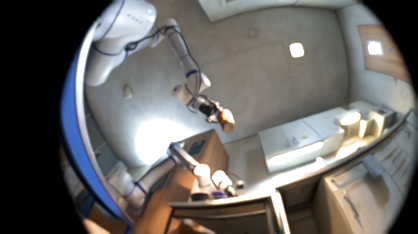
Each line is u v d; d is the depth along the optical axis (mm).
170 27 488
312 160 1303
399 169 224
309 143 1192
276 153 1263
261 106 2026
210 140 1451
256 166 1601
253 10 1186
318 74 1680
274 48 1517
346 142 1259
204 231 699
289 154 1240
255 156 1791
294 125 1609
